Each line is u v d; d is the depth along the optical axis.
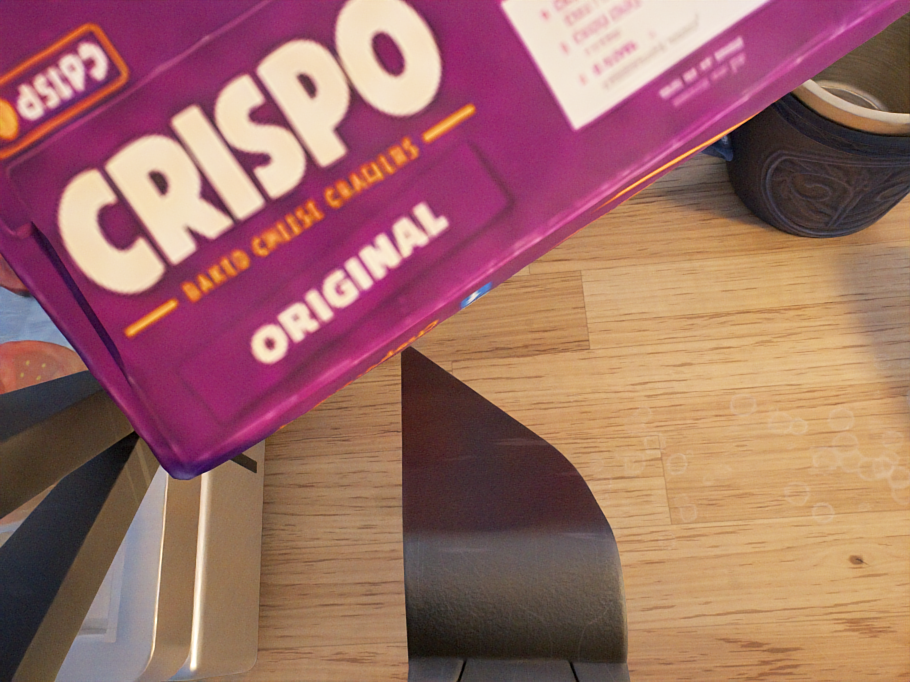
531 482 0.082
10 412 0.106
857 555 0.335
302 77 0.091
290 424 0.384
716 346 0.374
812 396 0.361
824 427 0.355
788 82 0.105
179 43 0.090
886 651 0.321
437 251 0.096
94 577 0.118
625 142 0.098
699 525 0.346
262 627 0.352
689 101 0.098
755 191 0.378
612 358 0.378
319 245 0.094
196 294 0.093
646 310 0.384
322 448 0.378
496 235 0.097
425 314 0.098
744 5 0.097
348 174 0.093
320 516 0.367
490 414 0.104
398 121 0.093
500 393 0.378
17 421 0.102
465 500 0.079
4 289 0.324
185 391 0.094
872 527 0.338
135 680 0.241
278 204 0.093
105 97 0.090
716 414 0.363
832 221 0.367
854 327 0.370
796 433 0.356
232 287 0.093
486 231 0.097
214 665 0.288
